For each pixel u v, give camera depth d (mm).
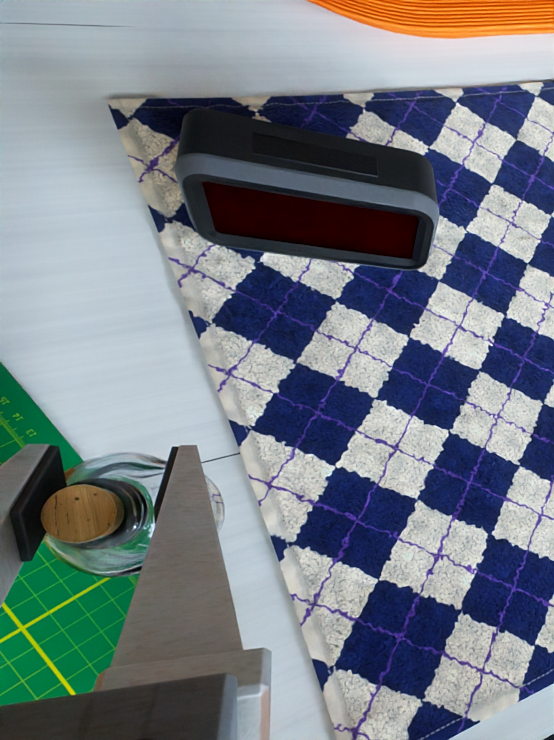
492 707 345
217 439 349
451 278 423
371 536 353
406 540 358
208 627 140
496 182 460
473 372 406
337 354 381
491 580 366
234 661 130
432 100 465
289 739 316
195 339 362
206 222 357
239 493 343
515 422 404
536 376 419
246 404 355
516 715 351
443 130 459
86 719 102
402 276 411
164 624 139
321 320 384
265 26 444
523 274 442
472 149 462
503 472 390
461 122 467
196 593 148
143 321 357
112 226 369
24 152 367
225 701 108
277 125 344
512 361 417
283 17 451
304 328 379
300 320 380
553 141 490
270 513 341
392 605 345
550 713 358
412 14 473
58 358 338
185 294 364
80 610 305
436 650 345
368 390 380
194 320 361
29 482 173
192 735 102
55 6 400
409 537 359
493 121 477
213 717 105
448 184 446
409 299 408
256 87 427
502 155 470
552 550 384
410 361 394
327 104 435
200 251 375
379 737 324
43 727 100
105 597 309
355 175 347
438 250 426
